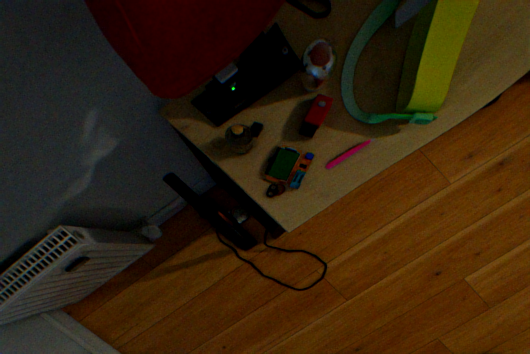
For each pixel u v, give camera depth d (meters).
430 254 1.566
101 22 0.353
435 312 1.658
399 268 1.584
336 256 1.559
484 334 1.702
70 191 0.756
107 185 0.852
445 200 1.488
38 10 0.413
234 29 0.359
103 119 0.580
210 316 1.640
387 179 1.456
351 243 1.542
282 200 0.676
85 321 1.636
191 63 0.366
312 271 1.579
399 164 1.436
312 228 1.517
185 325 1.652
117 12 0.311
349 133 0.637
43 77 0.452
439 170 1.446
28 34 0.418
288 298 1.619
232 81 0.534
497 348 1.728
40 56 0.435
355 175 0.664
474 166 1.441
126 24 0.315
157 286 1.587
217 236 1.499
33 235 0.844
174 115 0.619
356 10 0.581
